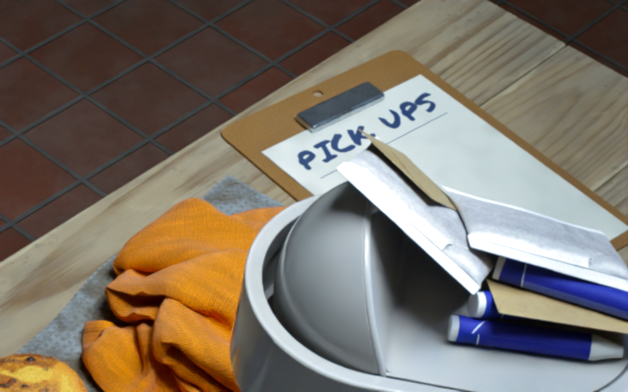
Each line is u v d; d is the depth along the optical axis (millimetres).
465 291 1095
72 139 3014
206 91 3124
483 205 1103
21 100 3083
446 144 1682
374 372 1044
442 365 1052
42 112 3062
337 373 1043
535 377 1049
